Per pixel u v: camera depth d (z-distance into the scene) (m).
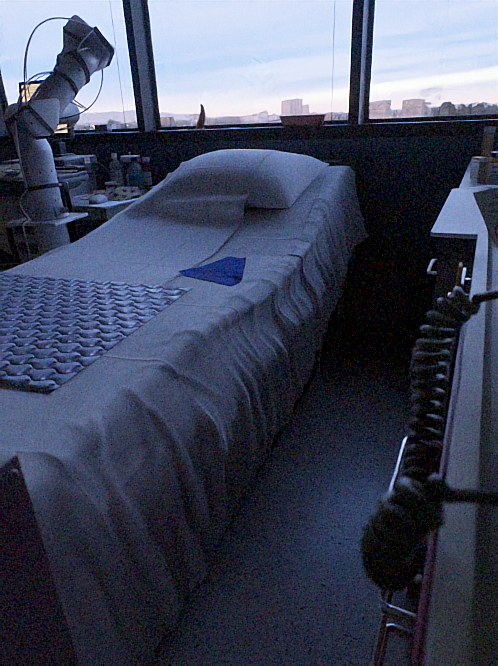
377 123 2.299
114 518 0.786
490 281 0.466
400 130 2.211
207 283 1.389
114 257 1.664
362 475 1.615
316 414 1.954
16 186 2.163
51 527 0.682
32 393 0.857
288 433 1.845
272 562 1.315
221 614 1.184
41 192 1.872
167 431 0.892
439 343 0.292
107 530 0.755
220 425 1.036
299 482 1.597
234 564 1.314
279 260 1.556
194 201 1.944
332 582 1.252
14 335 1.085
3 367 0.940
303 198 1.969
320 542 1.370
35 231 1.947
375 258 2.434
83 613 0.769
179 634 1.142
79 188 2.619
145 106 2.721
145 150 2.802
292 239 1.700
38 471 0.667
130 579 0.844
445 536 0.177
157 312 1.186
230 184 1.943
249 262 1.575
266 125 2.573
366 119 2.362
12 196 2.422
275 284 1.388
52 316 1.182
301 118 2.380
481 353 0.307
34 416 0.789
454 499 0.169
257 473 1.643
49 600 0.295
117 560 0.799
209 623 1.164
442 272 0.869
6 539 0.257
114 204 2.236
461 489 0.172
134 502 0.826
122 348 1.013
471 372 0.285
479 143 2.089
